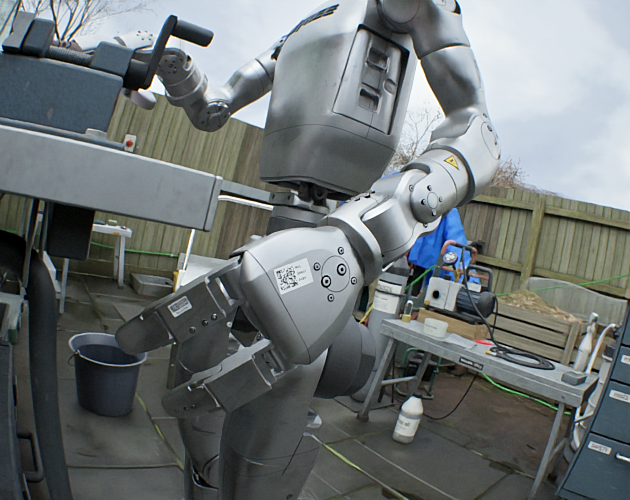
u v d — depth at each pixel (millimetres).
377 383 1757
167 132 3514
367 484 1224
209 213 175
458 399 2338
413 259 3323
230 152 3993
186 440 582
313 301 257
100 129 225
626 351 959
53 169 126
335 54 420
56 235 171
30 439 474
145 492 878
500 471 1398
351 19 412
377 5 417
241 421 378
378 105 446
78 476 812
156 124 3428
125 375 1229
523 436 1813
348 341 400
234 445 377
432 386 2535
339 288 270
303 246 256
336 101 425
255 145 4152
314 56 438
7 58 164
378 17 419
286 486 391
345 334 401
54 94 197
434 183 328
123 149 209
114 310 2485
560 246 3557
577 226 3429
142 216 155
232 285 242
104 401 1189
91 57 224
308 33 449
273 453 369
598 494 882
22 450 480
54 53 204
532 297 3057
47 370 226
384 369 1753
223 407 244
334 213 295
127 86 252
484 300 1669
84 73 207
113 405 1211
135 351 239
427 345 1574
